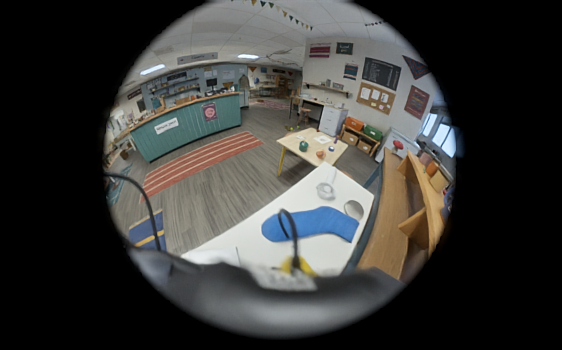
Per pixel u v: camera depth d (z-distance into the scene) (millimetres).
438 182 110
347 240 227
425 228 95
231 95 1971
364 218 285
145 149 1101
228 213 949
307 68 2514
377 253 151
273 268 181
